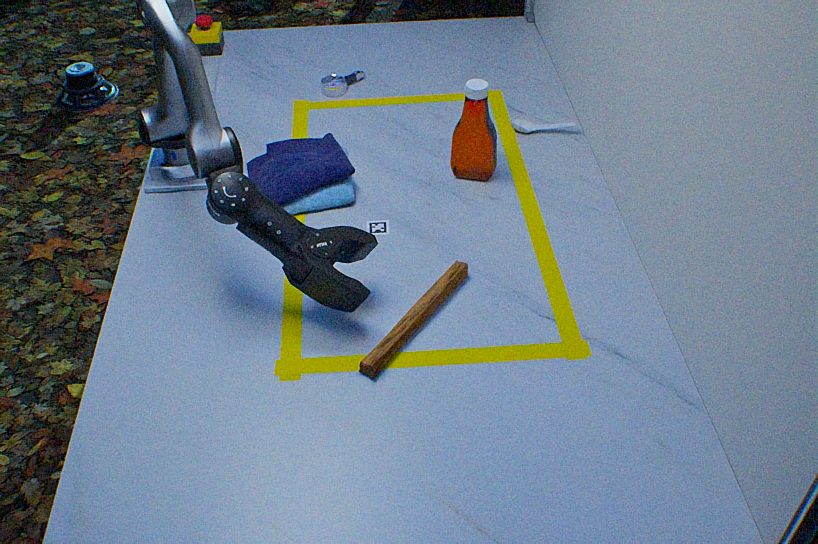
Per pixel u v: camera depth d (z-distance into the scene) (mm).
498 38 1971
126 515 1008
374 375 1169
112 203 2789
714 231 1058
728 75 986
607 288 1307
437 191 1507
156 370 1188
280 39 1982
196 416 1124
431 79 1823
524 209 1463
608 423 1106
